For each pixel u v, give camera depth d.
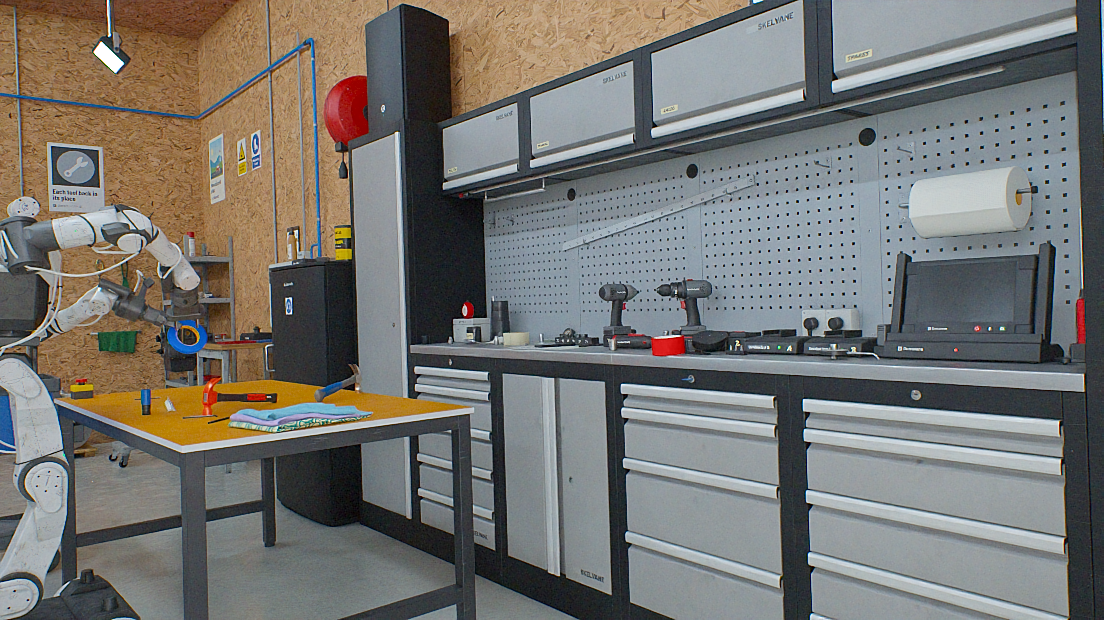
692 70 2.606
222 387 3.574
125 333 7.255
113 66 4.962
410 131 3.748
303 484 4.297
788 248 2.662
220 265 7.395
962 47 1.942
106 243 7.234
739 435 2.292
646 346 2.832
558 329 3.560
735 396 2.264
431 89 3.977
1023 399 1.696
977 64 1.923
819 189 2.535
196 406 2.868
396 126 3.781
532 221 3.734
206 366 7.706
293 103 5.949
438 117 4.018
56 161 7.007
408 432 2.445
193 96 7.722
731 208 2.804
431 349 3.575
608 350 2.823
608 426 2.692
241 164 6.868
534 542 3.026
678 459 2.451
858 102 2.198
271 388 3.452
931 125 2.259
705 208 2.894
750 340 2.446
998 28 1.891
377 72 4.026
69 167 7.066
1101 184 1.579
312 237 5.742
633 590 2.618
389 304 3.880
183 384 6.995
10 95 6.770
